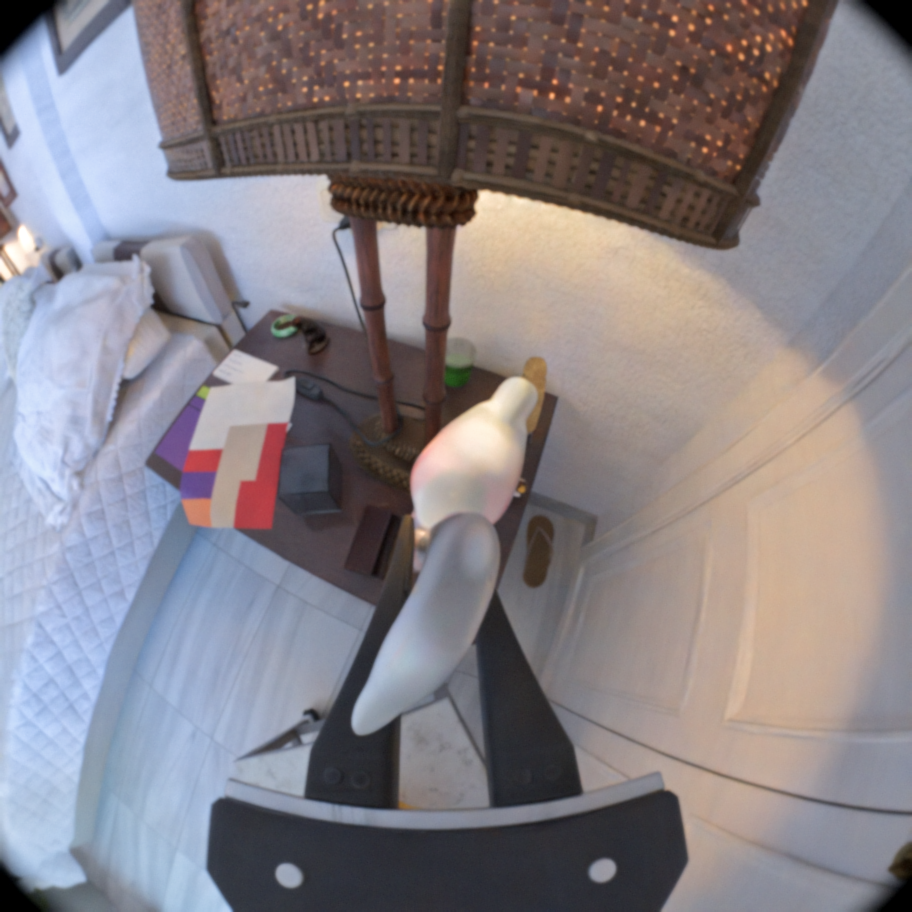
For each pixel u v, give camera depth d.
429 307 0.277
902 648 0.093
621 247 0.394
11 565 0.358
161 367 0.652
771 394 0.396
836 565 0.205
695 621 0.406
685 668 0.377
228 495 0.497
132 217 0.565
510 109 0.074
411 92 0.074
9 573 0.347
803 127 0.131
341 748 0.059
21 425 0.384
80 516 0.472
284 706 0.784
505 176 0.096
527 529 1.100
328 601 0.954
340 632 0.915
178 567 0.927
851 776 0.074
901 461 0.148
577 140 0.077
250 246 0.605
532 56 0.055
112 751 0.537
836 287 0.252
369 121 0.084
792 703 0.182
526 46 0.053
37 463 0.403
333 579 0.461
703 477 0.525
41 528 0.426
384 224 0.481
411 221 0.193
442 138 0.084
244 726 0.729
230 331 0.821
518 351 0.642
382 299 0.303
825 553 0.225
